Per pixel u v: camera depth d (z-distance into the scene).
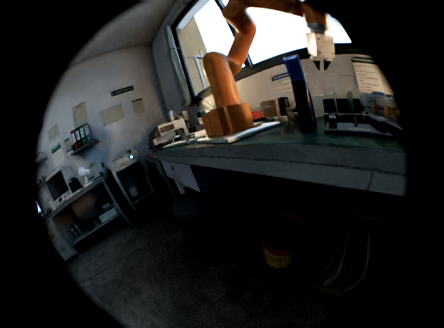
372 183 0.077
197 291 0.507
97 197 1.420
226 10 0.151
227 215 1.134
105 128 1.435
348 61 0.265
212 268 0.660
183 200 0.693
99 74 1.044
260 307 0.346
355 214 0.370
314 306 0.224
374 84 0.201
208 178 0.488
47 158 0.575
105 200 1.293
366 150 0.076
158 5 0.503
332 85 0.448
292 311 0.259
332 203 0.605
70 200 0.692
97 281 0.418
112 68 1.188
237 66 0.346
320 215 0.751
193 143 0.476
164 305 0.398
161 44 1.318
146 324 0.224
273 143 0.178
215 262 0.701
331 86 0.457
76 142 0.937
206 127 0.379
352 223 0.356
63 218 0.692
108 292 0.362
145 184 2.012
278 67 0.638
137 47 1.346
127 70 1.419
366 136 0.098
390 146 0.050
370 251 0.174
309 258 0.505
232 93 0.313
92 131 1.267
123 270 0.632
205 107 1.378
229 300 0.428
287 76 0.634
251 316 0.308
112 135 1.549
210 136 0.382
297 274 0.451
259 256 0.662
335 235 0.388
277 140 0.188
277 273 0.510
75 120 0.968
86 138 1.080
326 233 0.592
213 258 0.736
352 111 0.204
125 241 1.002
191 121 1.722
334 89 0.452
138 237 1.056
